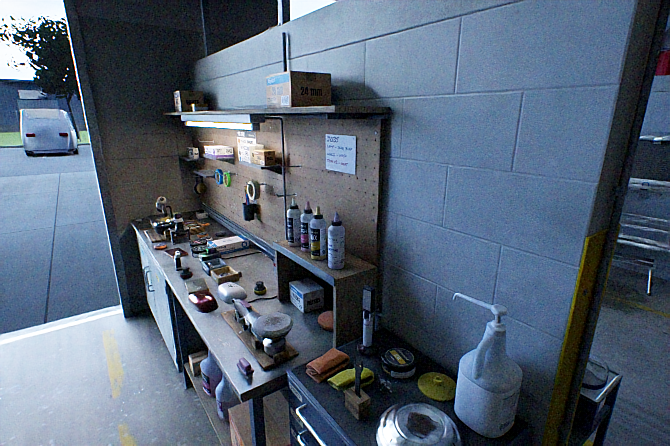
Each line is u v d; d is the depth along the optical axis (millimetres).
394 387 1127
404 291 1357
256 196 2088
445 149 1100
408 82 1173
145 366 2644
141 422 2159
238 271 2094
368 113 1324
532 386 1000
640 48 747
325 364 1162
